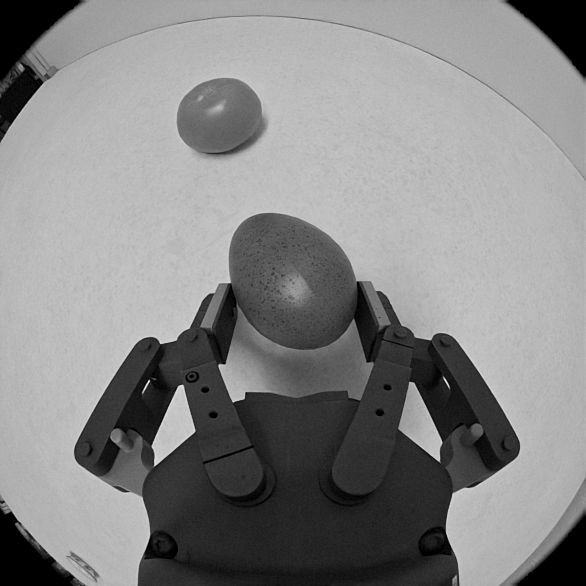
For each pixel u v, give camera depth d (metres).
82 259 0.168
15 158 0.204
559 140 0.171
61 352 0.159
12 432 0.145
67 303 0.164
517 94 0.167
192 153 0.177
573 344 0.149
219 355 0.108
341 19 0.197
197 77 0.192
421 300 0.159
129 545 0.131
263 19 0.213
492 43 0.114
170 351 0.093
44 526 0.116
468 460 0.053
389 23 0.176
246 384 0.155
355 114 0.179
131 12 0.159
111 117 0.190
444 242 0.164
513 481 0.134
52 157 0.190
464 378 0.071
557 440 0.136
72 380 0.156
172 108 0.186
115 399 0.066
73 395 0.154
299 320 0.105
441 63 0.197
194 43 0.207
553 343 0.151
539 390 0.147
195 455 0.055
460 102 0.185
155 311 0.162
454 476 0.050
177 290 0.163
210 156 0.176
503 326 0.155
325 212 0.168
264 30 0.206
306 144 0.175
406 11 0.141
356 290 0.119
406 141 0.175
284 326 0.108
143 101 0.191
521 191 0.170
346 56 0.193
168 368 0.089
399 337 0.089
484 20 0.083
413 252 0.163
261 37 0.202
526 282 0.159
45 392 0.154
